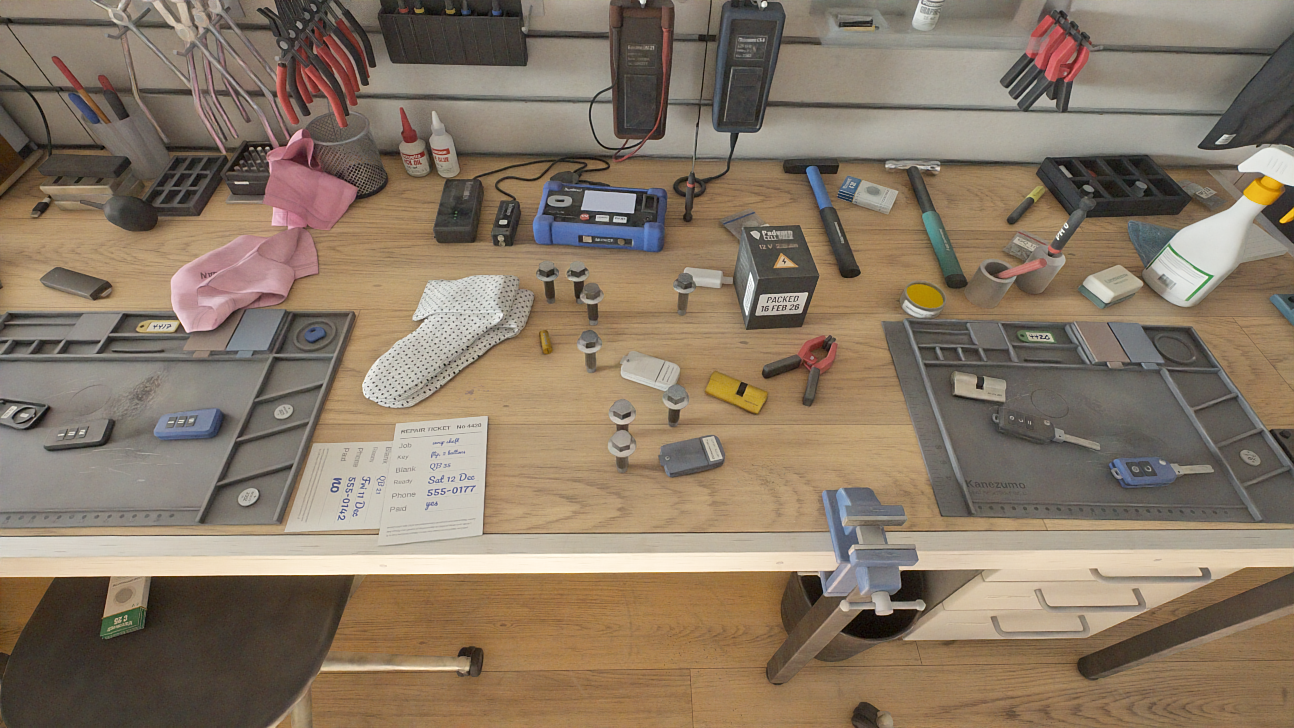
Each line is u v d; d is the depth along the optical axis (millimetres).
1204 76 960
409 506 646
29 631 846
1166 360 806
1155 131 1034
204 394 724
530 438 705
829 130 1021
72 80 888
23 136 974
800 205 992
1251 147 1062
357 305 824
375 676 1281
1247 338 840
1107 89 973
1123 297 868
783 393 756
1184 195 986
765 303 781
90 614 865
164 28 875
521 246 909
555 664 1306
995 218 987
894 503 669
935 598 1137
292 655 839
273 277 826
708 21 895
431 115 986
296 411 714
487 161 1039
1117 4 873
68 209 925
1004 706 1284
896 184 1036
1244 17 891
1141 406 758
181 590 892
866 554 568
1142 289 894
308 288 841
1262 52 942
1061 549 642
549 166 1026
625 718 1248
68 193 901
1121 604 1101
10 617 1329
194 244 888
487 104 973
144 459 669
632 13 805
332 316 807
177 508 633
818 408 744
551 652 1320
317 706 1243
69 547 610
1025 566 677
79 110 968
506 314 781
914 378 774
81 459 667
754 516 654
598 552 624
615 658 1317
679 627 1361
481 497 655
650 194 927
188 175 965
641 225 886
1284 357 820
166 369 745
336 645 1315
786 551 631
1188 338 832
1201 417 750
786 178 1037
